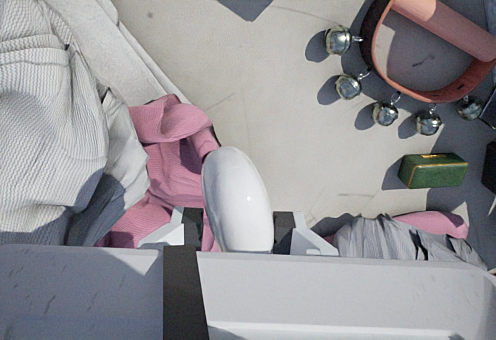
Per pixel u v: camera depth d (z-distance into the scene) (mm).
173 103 385
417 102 483
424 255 495
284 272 169
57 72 296
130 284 160
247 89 432
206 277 165
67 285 158
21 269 164
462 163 509
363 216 555
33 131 306
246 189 191
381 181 532
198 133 368
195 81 416
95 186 327
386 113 451
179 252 175
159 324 148
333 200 531
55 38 306
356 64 443
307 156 489
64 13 333
